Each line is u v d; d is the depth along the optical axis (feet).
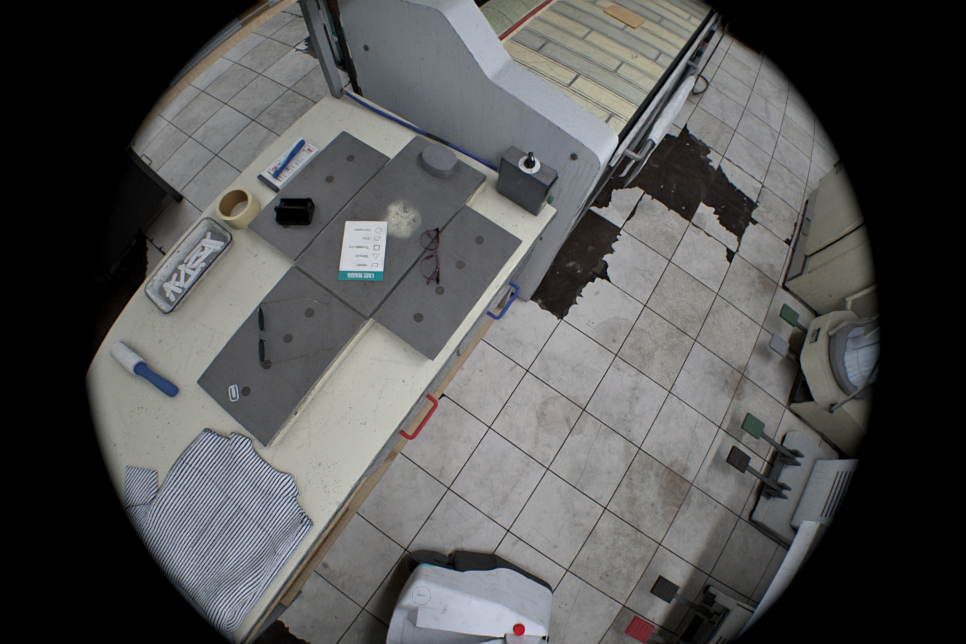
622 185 6.585
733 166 6.904
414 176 2.769
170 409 2.370
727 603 4.223
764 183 6.857
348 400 2.469
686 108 7.252
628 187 6.586
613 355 5.708
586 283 6.027
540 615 3.803
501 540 4.934
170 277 2.583
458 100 2.908
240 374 2.312
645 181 6.655
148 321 2.525
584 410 5.467
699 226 6.441
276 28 7.404
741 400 5.624
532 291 5.300
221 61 7.079
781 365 5.824
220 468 2.247
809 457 5.065
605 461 5.281
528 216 2.914
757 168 6.953
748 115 7.391
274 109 6.673
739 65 7.942
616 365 5.669
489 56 2.492
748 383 5.706
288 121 6.598
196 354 2.486
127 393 2.370
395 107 3.490
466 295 2.538
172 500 2.088
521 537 4.953
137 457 2.257
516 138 2.908
